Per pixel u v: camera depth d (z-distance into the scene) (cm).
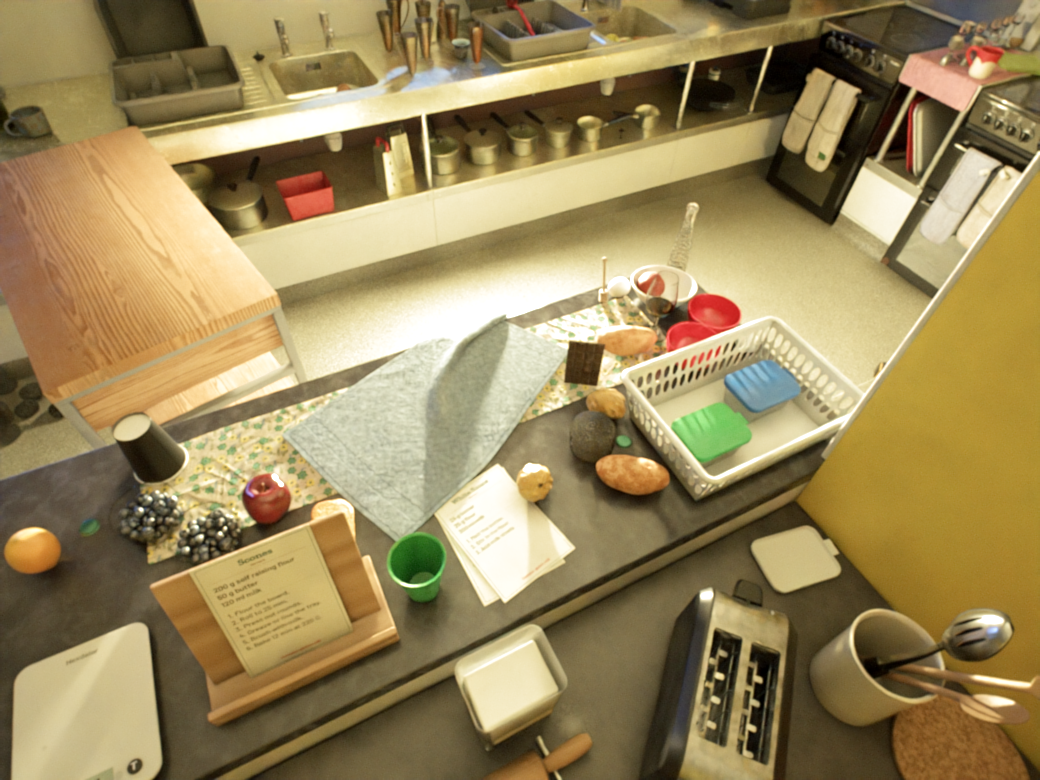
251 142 216.9
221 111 215.2
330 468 107.5
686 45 272.3
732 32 279.0
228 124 209.5
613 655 97.8
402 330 274.6
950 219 266.4
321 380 121.6
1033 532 78.5
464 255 311.9
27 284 140.8
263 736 80.3
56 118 209.1
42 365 124.5
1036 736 87.8
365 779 85.9
